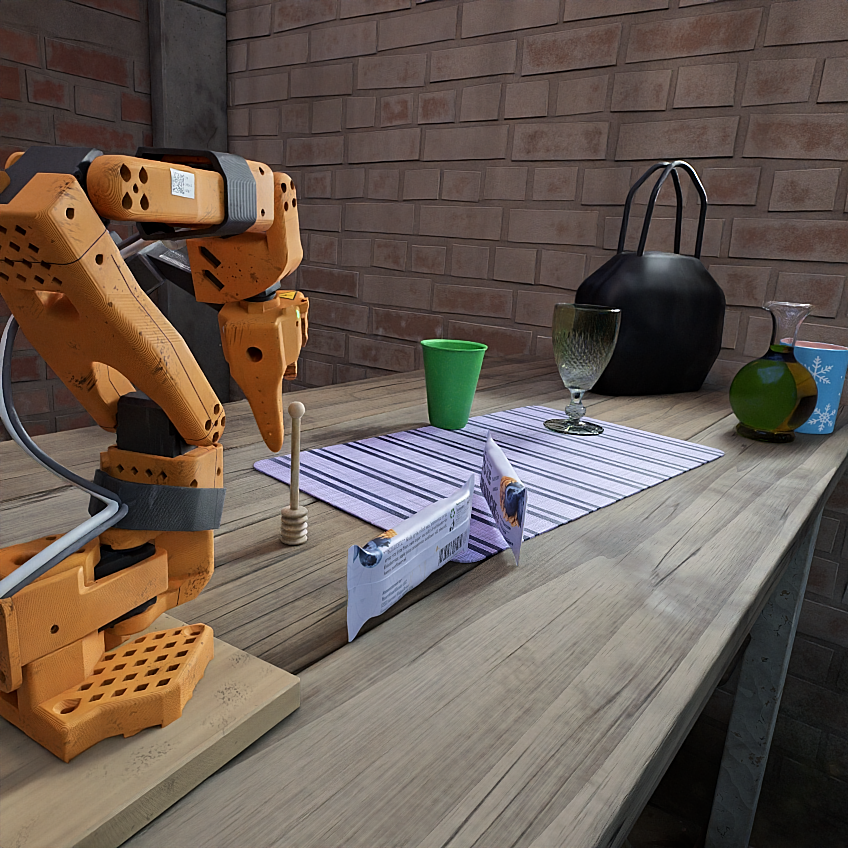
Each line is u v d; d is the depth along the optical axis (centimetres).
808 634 135.8
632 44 137.2
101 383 32.6
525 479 71.0
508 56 153.1
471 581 49.2
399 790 30.0
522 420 95.3
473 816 28.9
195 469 33.8
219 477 36.0
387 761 31.7
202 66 200.1
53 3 172.5
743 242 131.1
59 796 26.4
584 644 42.2
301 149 194.5
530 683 38.0
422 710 35.3
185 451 34.5
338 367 200.1
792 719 140.1
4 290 27.3
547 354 159.6
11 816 25.3
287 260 39.9
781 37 122.1
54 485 62.1
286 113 196.0
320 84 186.6
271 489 64.4
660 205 139.2
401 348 184.9
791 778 142.3
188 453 34.4
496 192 160.6
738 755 132.9
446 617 44.2
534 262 157.5
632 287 111.7
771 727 129.0
